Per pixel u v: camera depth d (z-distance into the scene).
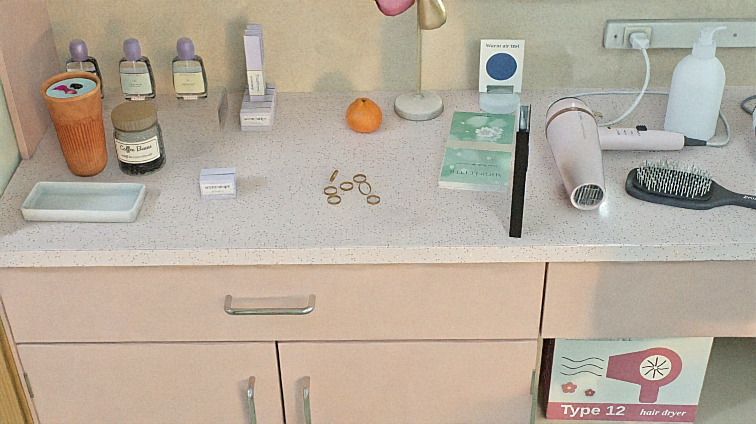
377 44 1.665
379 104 1.675
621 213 1.402
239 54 1.678
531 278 1.396
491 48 1.604
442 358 1.486
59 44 1.671
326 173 1.503
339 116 1.645
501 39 1.595
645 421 1.689
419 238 1.363
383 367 1.498
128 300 1.427
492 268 1.387
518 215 1.338
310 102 1.686
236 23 1.646
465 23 1.641
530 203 1.426
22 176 1.513
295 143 1.577
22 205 1.410
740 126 1.592
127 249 1.357
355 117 1.573
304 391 1.487
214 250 1.355
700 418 1.693
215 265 1.389
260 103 1.617
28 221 1.415
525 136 1.266
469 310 1.431
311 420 1.566
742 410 1.706
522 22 1.639
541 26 1.643
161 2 1.626
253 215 1.416
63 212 1.399
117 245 1.364
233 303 1.428
